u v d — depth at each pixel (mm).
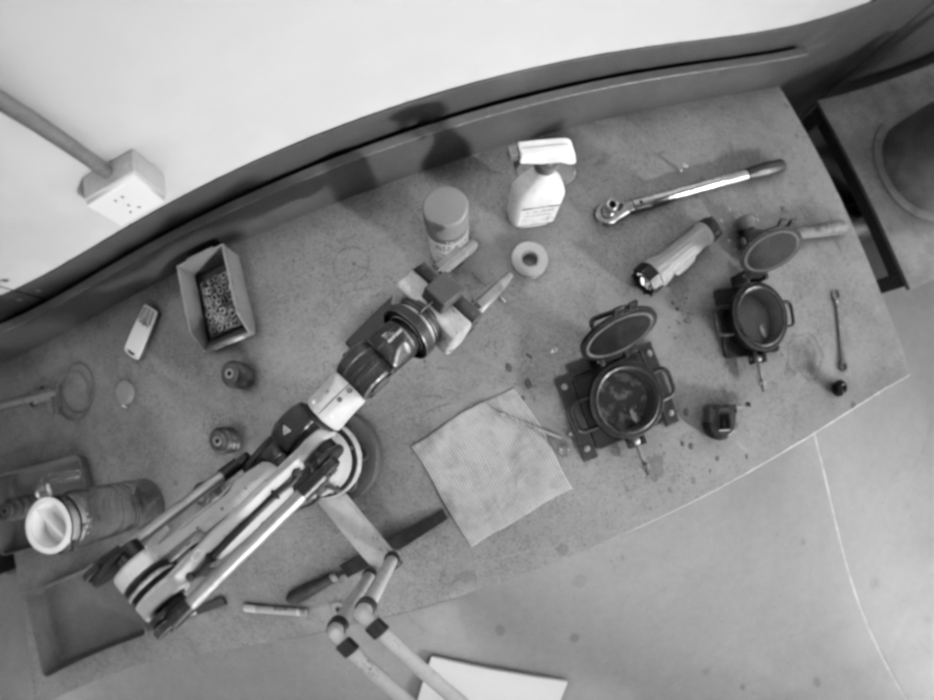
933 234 988
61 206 563
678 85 838
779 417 832
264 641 780
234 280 815
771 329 837
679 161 899
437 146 824
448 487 821
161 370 849
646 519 811
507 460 826
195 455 828
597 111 870
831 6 728
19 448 827
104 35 376
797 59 823
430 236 733
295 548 807
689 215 884
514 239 877
